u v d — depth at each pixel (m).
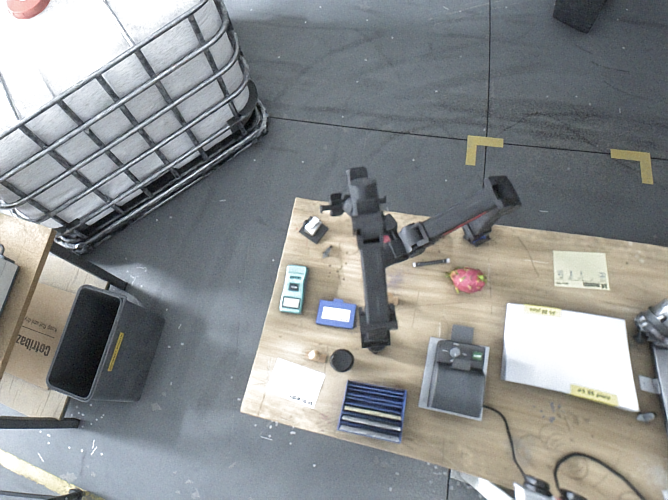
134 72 2.148
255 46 3.251
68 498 2.025
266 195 2.744
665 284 1.316
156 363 2.435
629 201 2.108
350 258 1.684
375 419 1.314
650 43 2.435
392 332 1.512
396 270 1.612
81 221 2.623
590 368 1.243
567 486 1.168
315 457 1.995
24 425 1.980
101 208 2.629
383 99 2.815
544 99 2.501
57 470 2.256
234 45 2.403
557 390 1.247
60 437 2.346
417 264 1.595
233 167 2.886
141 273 2.717
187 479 2.090
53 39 2.204
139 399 2.357
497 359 1.365
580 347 1.275
